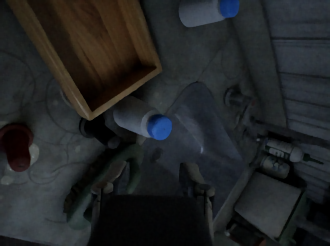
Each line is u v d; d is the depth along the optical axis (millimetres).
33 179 306
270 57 531
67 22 266
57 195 338
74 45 279
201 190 109
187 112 679
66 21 264
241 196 850
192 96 558
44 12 244
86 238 400
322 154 785
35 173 305
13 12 226
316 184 1048
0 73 245
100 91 323
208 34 469
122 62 338
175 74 437
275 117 746
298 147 762
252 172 875
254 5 436
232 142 676
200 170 889
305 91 578
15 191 293
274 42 505
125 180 133
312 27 417
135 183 325
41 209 326
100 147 368
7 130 260
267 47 510
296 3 397
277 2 420
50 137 307
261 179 846
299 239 1192
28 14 202
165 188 839
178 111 721
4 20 234
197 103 577
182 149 841
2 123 260
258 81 642
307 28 425
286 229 701
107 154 382
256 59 569
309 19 407
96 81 315
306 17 408
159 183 806
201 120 667
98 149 367
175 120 768
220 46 509
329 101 550
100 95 318
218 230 814
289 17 431
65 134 321
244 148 755
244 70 611
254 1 429
